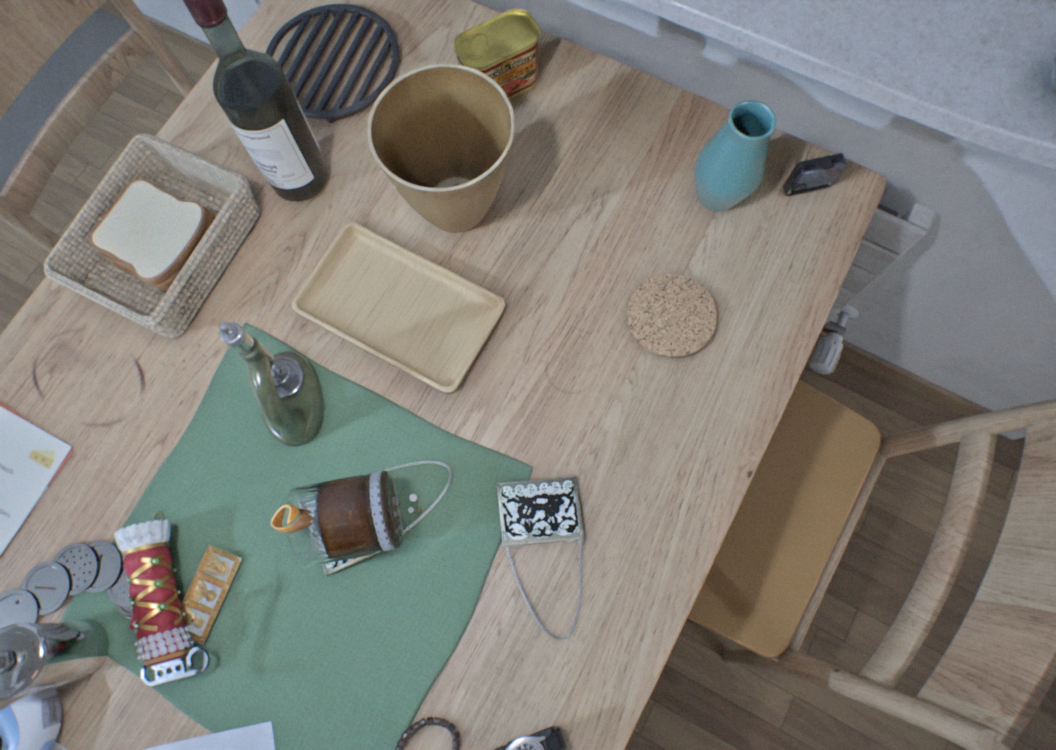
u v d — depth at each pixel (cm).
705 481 74.5
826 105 97.5
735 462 75.0
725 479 74.5
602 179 85.7
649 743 133.4
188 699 70.4
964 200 99.4
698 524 73.3
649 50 105.6
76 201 174.8
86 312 83.7
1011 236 101.0
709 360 78.4
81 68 187.0
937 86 68.8
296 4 95.9
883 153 99.6
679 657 137.7
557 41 92.0
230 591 73.4
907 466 146.3
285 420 71.2
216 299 83.4
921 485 145.0
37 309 84.2
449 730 67.9
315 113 88.3
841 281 80.4
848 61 70.2
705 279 81.2
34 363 82.1
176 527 75.7
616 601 71.4
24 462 78.4
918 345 136.3
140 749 69.3
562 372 78.8
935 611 78.9
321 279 82.7
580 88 89.7
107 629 72.8
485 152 81.0
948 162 95.2
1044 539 70.2
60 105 105.2
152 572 69.8
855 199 83.3
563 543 73.3
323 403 78.8
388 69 91.9
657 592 71.5
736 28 72.1
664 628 70.5
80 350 82.3
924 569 83.4
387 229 85.1
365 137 89.0
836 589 139.9
